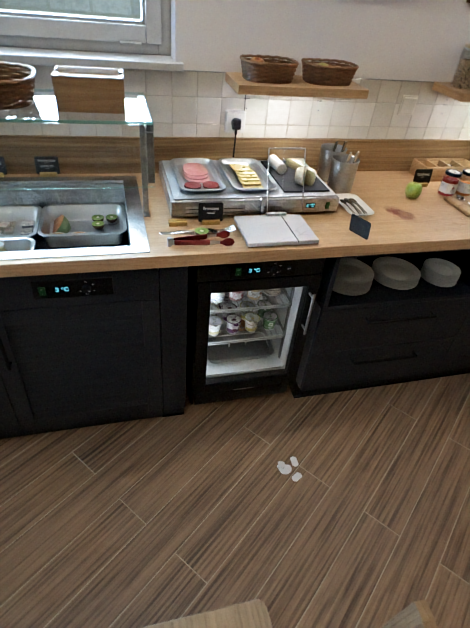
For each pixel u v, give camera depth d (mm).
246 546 1592
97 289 1431
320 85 1690
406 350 2060
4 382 1586
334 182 1875
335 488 1803
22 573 1459
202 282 1539
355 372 2071
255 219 1597
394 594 1510
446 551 1641
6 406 1663
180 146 1859
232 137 1903
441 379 2356
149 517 1642
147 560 1525
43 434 1879
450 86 1909
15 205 1765
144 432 1932
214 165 1778
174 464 1823
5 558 1490
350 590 1508
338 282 1784
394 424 2089
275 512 1701
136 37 1673
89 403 1774
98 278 1406
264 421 2036
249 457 1881
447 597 1517
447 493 1829
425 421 2120
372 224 1699
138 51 1721
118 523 1615
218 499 1721
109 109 1163
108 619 1380
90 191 1808
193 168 1755
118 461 1811
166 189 1632
